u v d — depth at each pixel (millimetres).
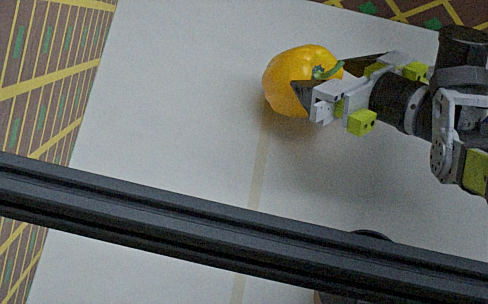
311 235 434
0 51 690
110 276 1224
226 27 1487
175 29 1480
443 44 1118
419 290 421
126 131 1361
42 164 451
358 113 1193
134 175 1318
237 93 1411
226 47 1463
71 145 1309
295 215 1289
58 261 1234
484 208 1306
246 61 1448
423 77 1244
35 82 879
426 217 1294
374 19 1514
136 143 1349
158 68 1432
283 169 1333
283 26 1494
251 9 1513
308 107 1216
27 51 801
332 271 426
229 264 440
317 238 433
